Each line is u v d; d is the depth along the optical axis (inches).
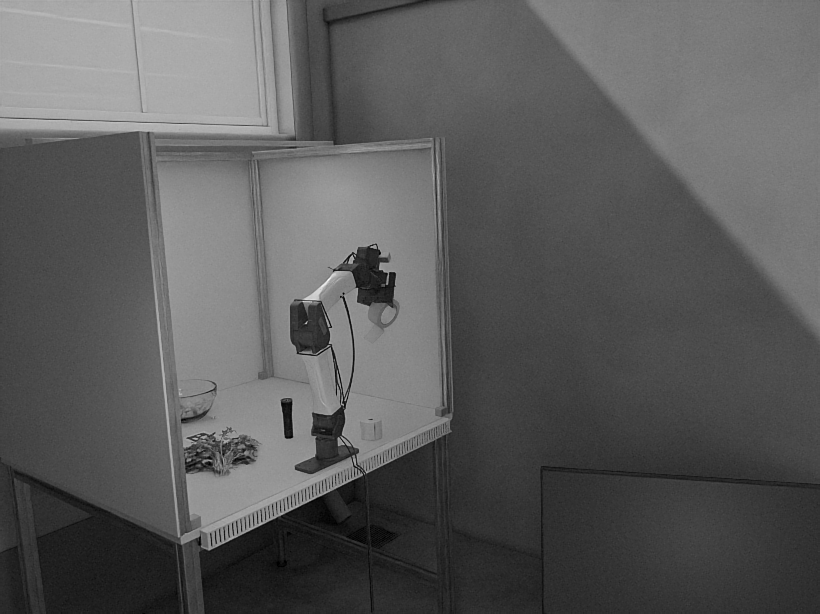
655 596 98.91
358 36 131.17
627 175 105.13
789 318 94.95
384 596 115.17
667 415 106.84
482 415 127.02
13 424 86.04
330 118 137.18
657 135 101.71
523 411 121.80
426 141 94.23
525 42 111.68
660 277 104.43
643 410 108.97
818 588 93.16
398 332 103.54
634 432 110.37
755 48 92.67
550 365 117.40
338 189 106.50
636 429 110.10
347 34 132.64
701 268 100.78
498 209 118.94
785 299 94.90
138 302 65.66
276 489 77.17
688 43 97.44
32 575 92.72
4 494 96.47
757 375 98.41
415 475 138.59
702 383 103.05
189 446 87.37
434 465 100.40
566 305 114.09
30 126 99.62
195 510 72.99
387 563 109.42
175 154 104.68
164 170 104.85
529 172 114.55
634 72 102.34
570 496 99.75
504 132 116.17
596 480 98.43
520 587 116.11
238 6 125.78
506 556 125.63
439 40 120.96
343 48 133.70
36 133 96.43
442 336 97.34
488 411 126.13
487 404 126.03
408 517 141.32
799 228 92.68
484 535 130.69
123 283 66.72
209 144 89.70
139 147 61.99
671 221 102.31
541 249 115.28
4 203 78.95
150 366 66.02
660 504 96.70
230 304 115.34
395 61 127.04
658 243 103.88
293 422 98.29
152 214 63.18
